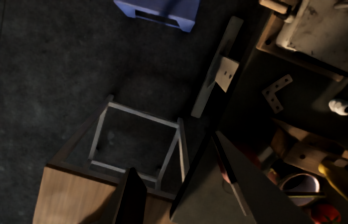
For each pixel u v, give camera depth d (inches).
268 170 20.08
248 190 2.32
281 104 18.30
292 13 14.15
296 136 18.87
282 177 18.21
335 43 13.91
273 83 17.57
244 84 17.76
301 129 18.69
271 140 16.62
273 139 16.43
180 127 45.37
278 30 15.74
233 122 18.78
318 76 17.59
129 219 3.06
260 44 16.14
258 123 18.82
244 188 2.36
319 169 14.55
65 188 24.08
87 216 25.29
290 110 18.47
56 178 23.68
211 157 19.83
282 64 17.27
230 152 3.04
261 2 12.97
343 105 16.81
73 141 28.74
